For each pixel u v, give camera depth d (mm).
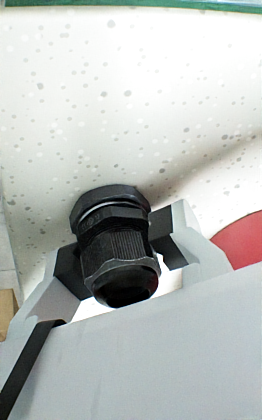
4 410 97
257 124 143
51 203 154
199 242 124
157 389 88
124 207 147
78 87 117
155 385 89
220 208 179
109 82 118
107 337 105
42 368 109
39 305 145
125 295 147
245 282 95
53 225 164
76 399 96
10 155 132
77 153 137
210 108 134
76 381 100
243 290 94
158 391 87
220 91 129
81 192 153
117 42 108
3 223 1551
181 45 113
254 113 139
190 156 150
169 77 121
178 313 99
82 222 149
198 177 160
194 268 117
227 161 156
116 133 134
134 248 137
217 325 91
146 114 130
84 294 158
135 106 127
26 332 134
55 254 160
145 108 128
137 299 146
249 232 181
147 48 112
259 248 175
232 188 169
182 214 138
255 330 85
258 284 93
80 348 107
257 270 96
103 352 102
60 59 109
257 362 80
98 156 140
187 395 83
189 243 126
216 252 117
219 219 185
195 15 108
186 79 123
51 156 136
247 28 112
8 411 96
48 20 99
